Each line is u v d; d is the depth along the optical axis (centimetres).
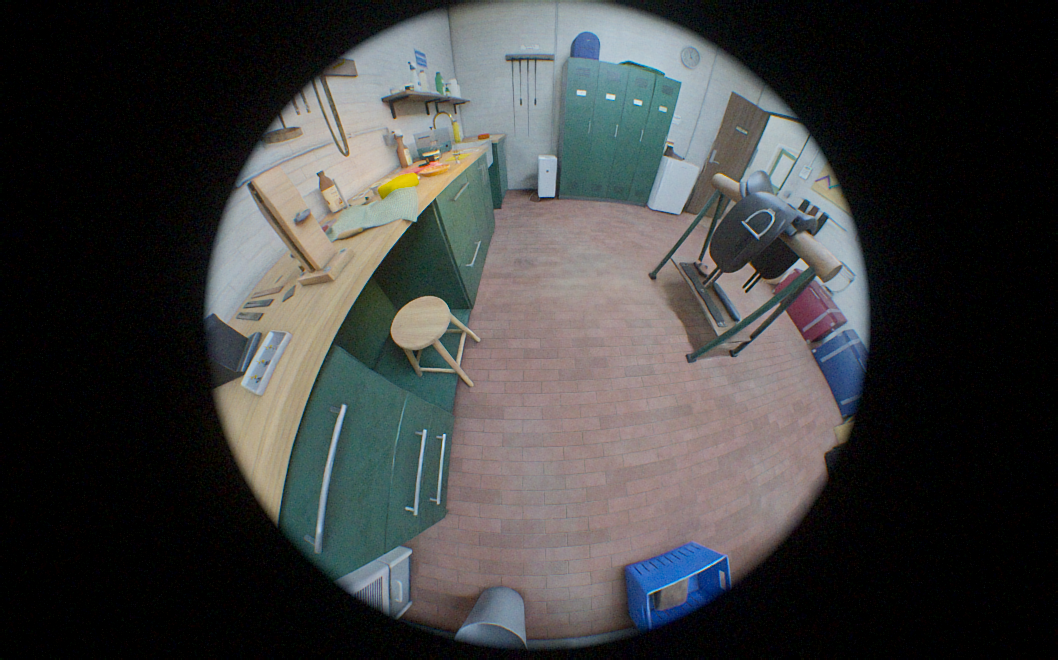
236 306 28.9
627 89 138.9
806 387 95.4
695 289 123.8
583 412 101.8
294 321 26.3
